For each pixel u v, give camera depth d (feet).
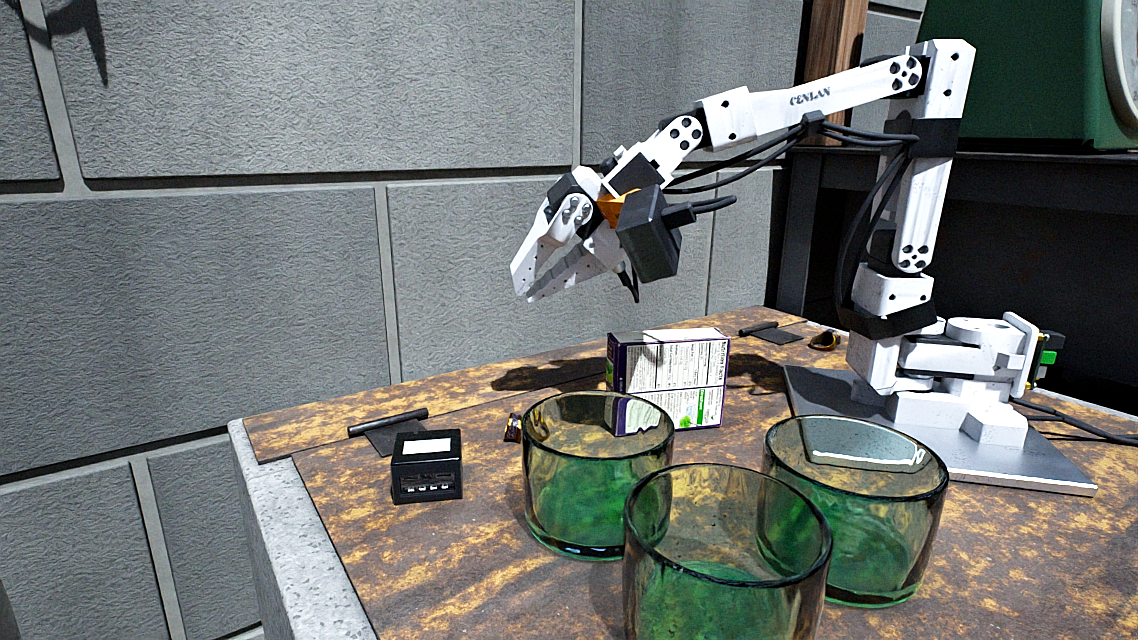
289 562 1.064
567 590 0.983
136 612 1.610
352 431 1.453
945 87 1.240
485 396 1.692
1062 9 1.786
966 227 2.153
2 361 1.327
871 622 0.928
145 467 1.548
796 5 2.388
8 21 1.201
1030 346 1.376
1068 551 1.092
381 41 1.583
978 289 2.153
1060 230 1.934
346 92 1.567
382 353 1.804
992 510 1.205
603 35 1.943
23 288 1.315
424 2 1.617
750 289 2.682
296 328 1.649
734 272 2.593
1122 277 1.830
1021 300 2.052
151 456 1.540
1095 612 0.955
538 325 2.093
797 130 1.270
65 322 1.369
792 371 1.806
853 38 2.332
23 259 1.303
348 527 1.131
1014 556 1.076
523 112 1.857
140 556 1.580
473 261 1.892
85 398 1.427
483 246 1.898
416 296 1.817
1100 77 1.764
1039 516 1.189
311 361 1.694
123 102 1.327
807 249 2.516
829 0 2.306
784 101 1.271
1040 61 1.847
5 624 0.808
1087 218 1.875
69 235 1.334
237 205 1.497
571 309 2.156
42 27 1.241
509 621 0.921
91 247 1.361
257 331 1.596
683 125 1.298
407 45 1.621
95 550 1.520
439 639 0.887
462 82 1.729
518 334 2.057
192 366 1.533
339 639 0.907
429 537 1.106
